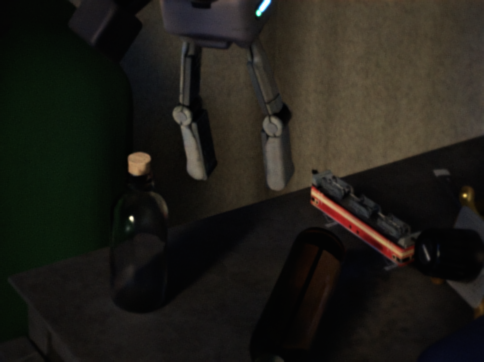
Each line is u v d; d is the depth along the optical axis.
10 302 1.329
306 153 1.563
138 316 0.996
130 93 1.312
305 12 1.509
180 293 1.022
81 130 1.261
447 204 1.142
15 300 1.324
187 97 0.824
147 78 1.495
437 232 0.982
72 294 1.016
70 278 1.033
